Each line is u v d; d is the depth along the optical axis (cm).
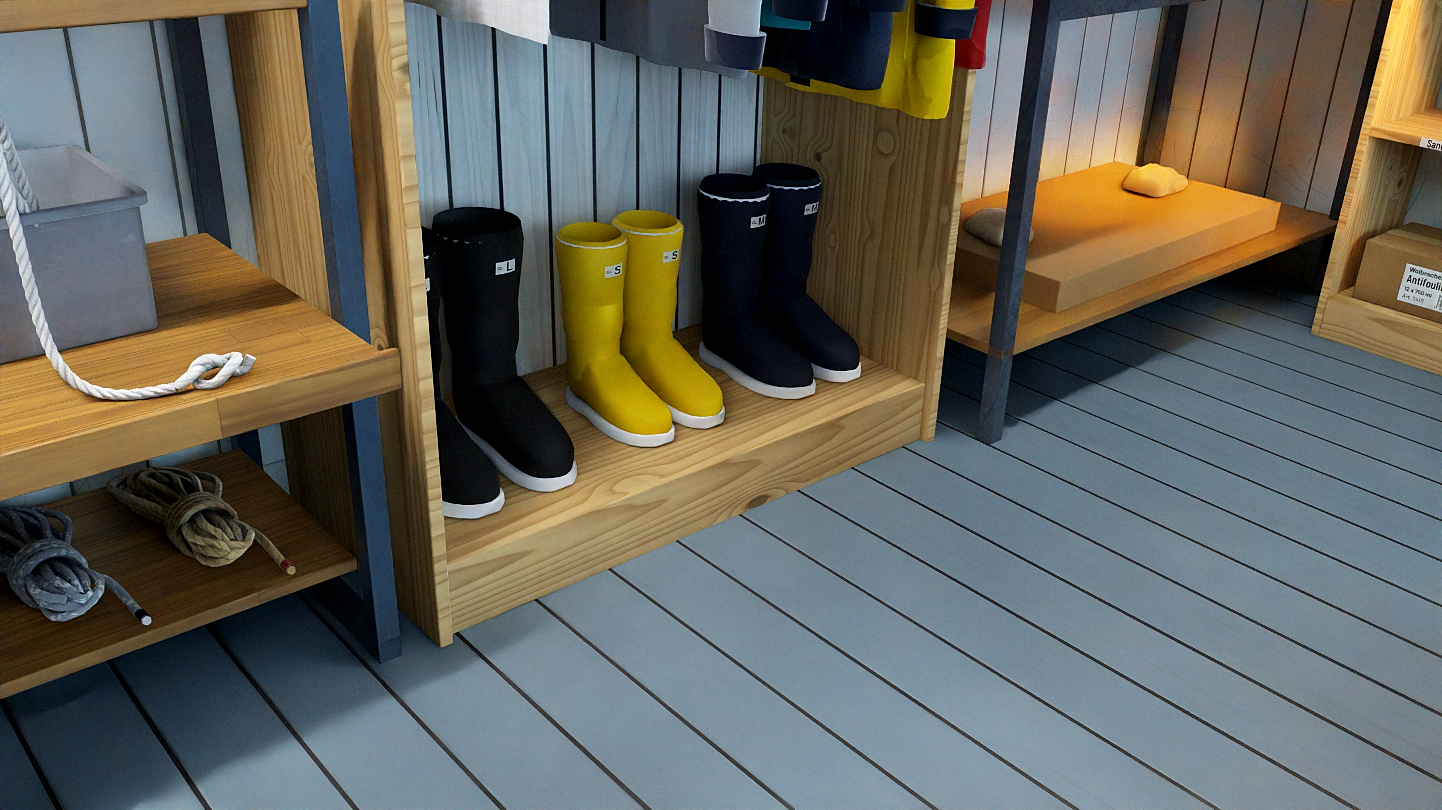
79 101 176.9
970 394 268.8
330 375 143.1
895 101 201.5
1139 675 184.5
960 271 272.2
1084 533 219.5
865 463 240.1
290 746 166.1
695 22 169.7
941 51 192.4
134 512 183.8
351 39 155.4
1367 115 281.3
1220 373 282.2
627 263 223.1
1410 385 279.2
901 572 207.0
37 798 156.5
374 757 164.7
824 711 175.4
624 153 239.8
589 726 171.3
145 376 144.1
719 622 193.3
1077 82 327.8
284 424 211.5
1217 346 296.0
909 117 229.6
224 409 136.3
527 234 232.0
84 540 179.4
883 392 240.1
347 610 187.4
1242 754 169.8
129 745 165.4
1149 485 235.4
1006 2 298.2
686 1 169.3
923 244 235.1
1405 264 287.5
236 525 171.7
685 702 176.2
